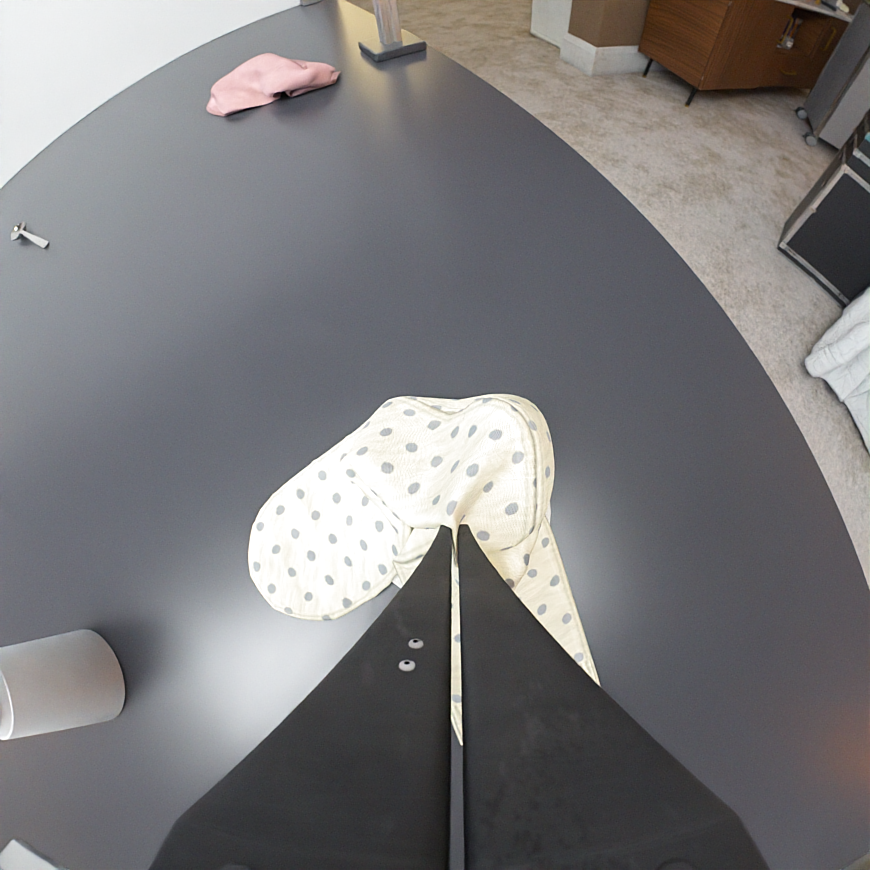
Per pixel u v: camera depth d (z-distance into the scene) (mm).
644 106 1434
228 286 248
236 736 171
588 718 51
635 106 1432
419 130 282
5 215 350
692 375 211
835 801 124
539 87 1483
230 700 177
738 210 1227
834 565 173
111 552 202
